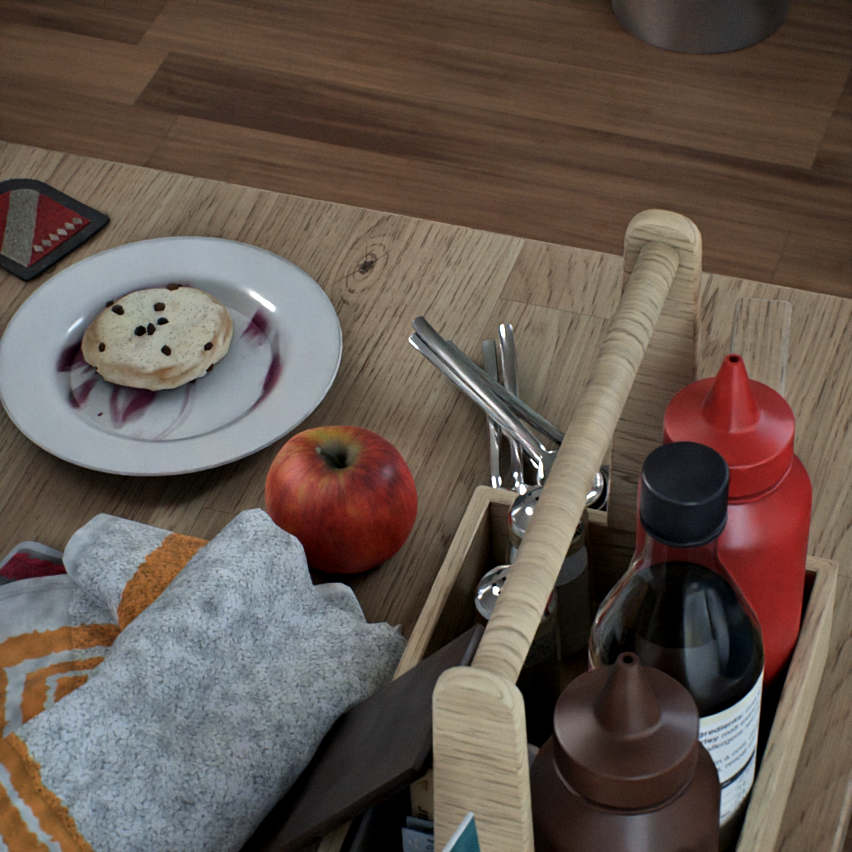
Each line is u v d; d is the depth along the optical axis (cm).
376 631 101.7
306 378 117.7
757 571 93.4
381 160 249.9
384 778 88.5
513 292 124.0
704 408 91.6
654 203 243.4
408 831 90.7
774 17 260.9
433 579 110.4
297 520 107.5
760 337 107.1
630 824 82.3
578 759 81.1
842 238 238.5
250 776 95.5
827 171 245.9
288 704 97.6
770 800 93.8
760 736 101.3
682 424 91.8
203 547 106.9
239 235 128.0
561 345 121.0
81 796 93.3
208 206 129.8
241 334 121.6
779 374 105.4
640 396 98.2
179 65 262.9
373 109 256.1
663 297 90.8
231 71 261.7
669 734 81.4
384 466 107.6
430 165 249.1
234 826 95.1
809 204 242.4
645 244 92.5
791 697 97.2
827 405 117.3
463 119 254.3
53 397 117.7
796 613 97.6
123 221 129.2
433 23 266.5
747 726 90.7
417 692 92.0
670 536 84.5
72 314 121.9
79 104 258.6
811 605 100.6
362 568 109.0
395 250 126.6
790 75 257.4
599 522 104.4
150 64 263.2
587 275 124.7
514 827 80.7
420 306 123.5
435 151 250.6
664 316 94.8
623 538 104.5
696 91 256.1
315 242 127.3
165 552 105.6
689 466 84.1
